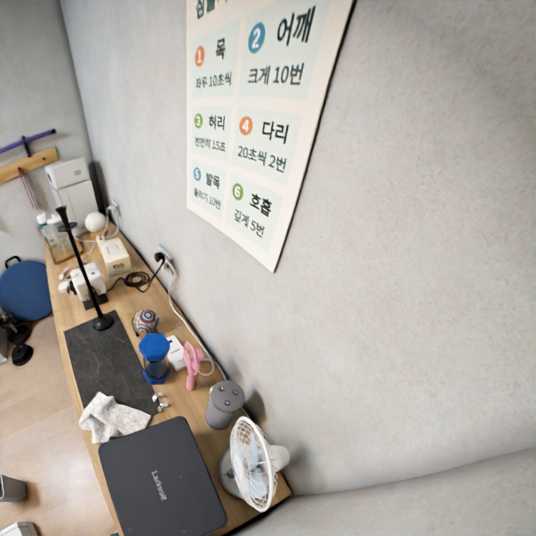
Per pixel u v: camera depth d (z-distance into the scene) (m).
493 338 0.082
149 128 0.378
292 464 0.565
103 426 0.685
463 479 0.120
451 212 0.072
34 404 1.519
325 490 0.451
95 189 1.193
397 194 0.106
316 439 0.434
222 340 0.680
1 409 1.514
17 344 1.763
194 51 0.126
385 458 0.266
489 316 0.080
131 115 0.391
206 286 0.616
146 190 0.627
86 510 1.231
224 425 0.640
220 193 0.345
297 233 0.262
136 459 0.515
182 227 0.563
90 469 1.330
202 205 0.417
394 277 0.164
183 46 0.129
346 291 0.240
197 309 0.749
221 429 0.672
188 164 0.362
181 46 0.131
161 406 0.709
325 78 0.071
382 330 0.212
